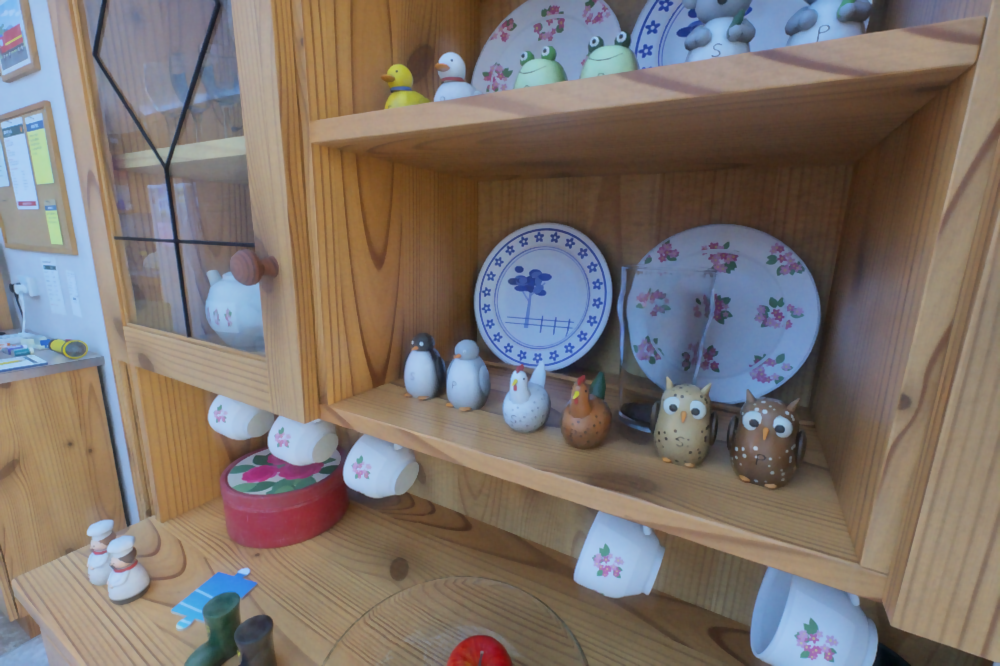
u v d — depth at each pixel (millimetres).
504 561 652
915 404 217
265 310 437
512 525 712
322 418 455
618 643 524
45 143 1399
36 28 1310
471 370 437
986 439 192
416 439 393
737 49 270
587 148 382
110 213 577
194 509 754
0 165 1630
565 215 575
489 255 619
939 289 206
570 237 564
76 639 511
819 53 212
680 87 243
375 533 706
